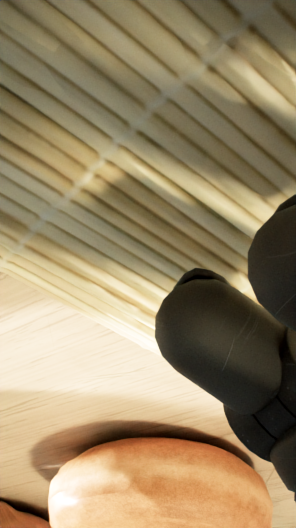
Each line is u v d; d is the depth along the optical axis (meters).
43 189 0.108
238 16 0.080
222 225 0.114
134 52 0.085
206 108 0.092
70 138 0.100
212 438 0.212
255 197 0.108
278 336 0.084
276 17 0.079
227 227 0.115
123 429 0.210
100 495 0.190
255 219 0.113
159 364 0.171
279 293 0.066
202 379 0.086
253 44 0.082
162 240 0.119
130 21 0.080
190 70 0.086
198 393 0.184
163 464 0.189
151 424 0.205
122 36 0.083
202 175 0.104
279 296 0.067
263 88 0.088
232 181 0.105
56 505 0.207
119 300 0.131
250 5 0.077
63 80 0.090
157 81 0.089
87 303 0.135
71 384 0.185
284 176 0.102
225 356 0.082
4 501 0.292
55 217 0.113
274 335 0.084
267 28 0.080
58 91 0.091
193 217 0.112
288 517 0.282
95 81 0.089
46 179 0.106
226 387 0.084
